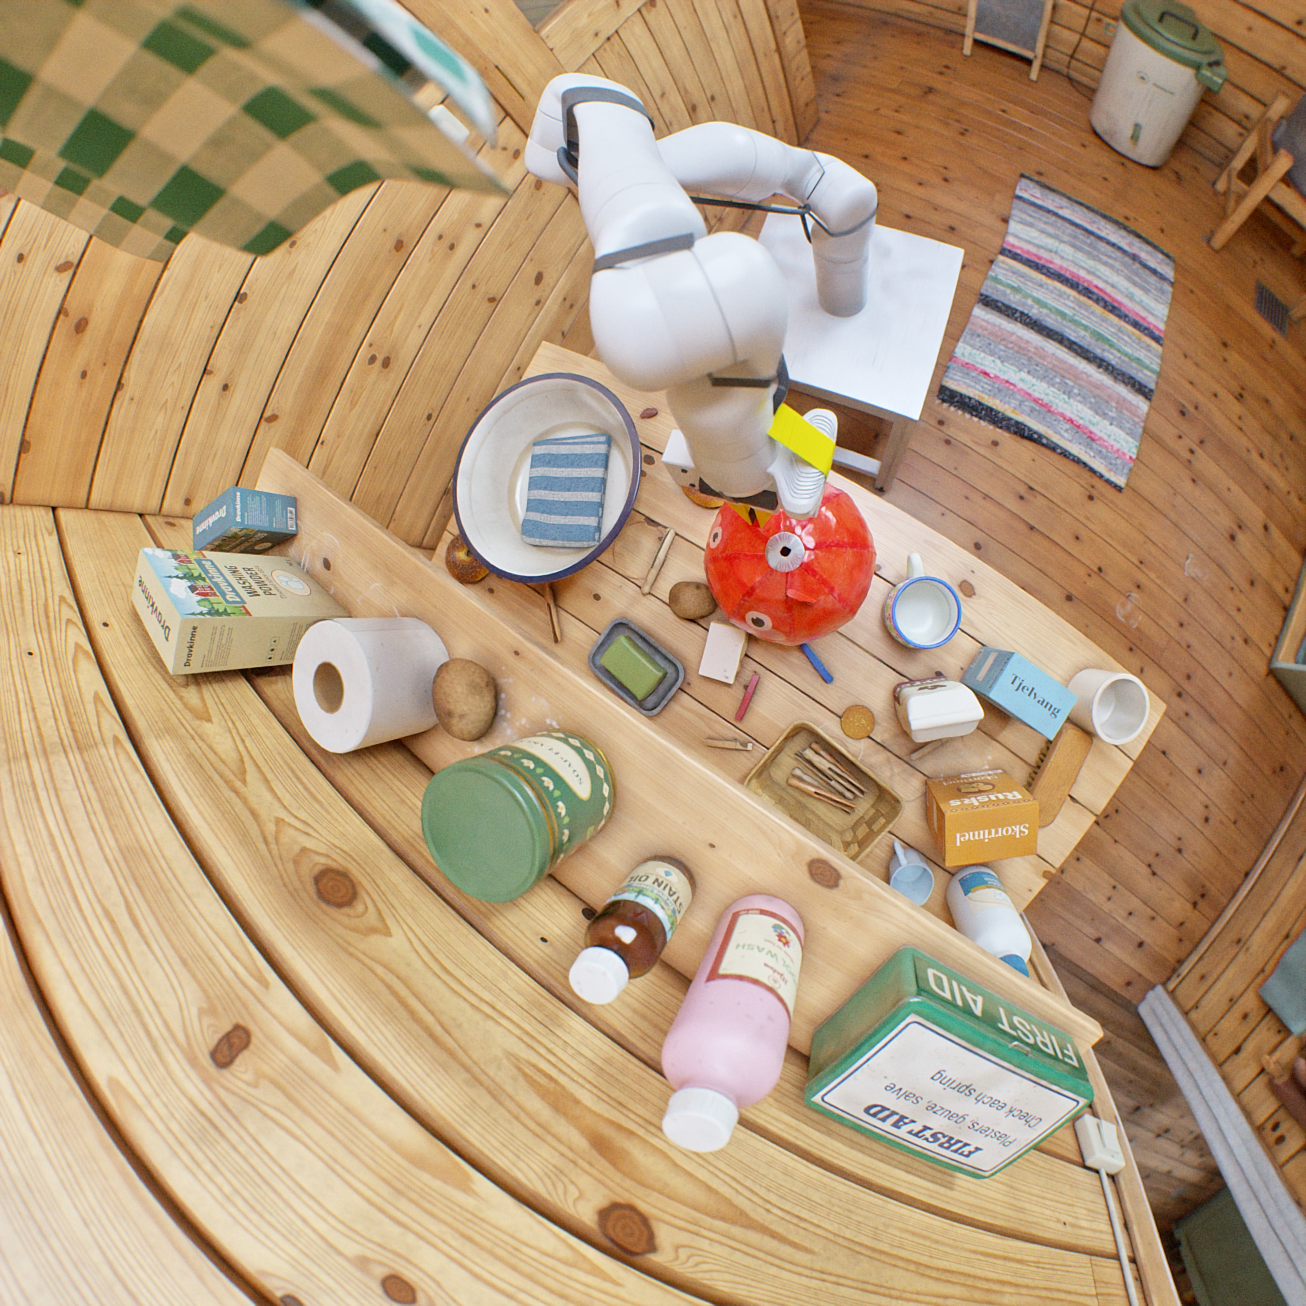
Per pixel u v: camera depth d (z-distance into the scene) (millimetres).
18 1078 80
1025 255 1052
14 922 143
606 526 842
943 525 1260
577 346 1165
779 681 761
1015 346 1117
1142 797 1064
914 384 775
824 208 534
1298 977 436
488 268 821
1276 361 694
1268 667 854
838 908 356
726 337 232
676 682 800
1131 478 1029
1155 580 1026
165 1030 163
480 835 323
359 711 383
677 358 241
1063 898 1163
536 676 436
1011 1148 234
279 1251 101
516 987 322
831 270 676
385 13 57
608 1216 193
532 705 440
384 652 399
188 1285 59
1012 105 922
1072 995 1133
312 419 736
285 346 618
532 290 941
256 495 494
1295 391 674
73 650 313
